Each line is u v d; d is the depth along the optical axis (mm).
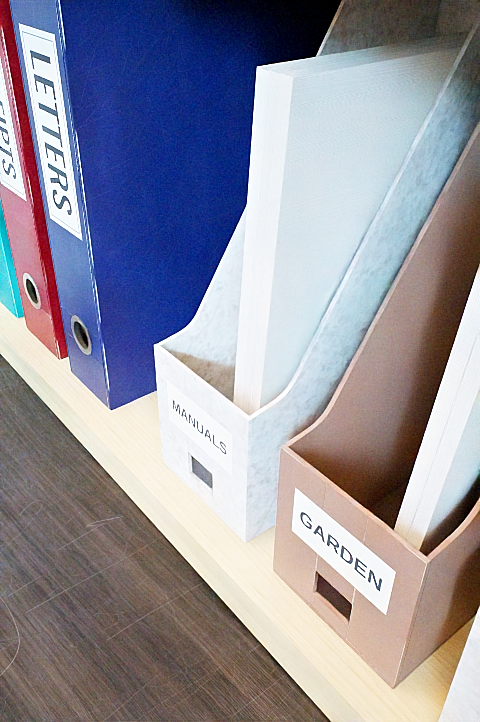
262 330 372
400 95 336
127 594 487
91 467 594
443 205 344
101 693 427
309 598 394
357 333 404
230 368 493
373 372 378
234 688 430
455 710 319
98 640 457
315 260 363
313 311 387
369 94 321
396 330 373
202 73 454
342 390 366
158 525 533
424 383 425
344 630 375
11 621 468
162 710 418
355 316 395
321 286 379
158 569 505
